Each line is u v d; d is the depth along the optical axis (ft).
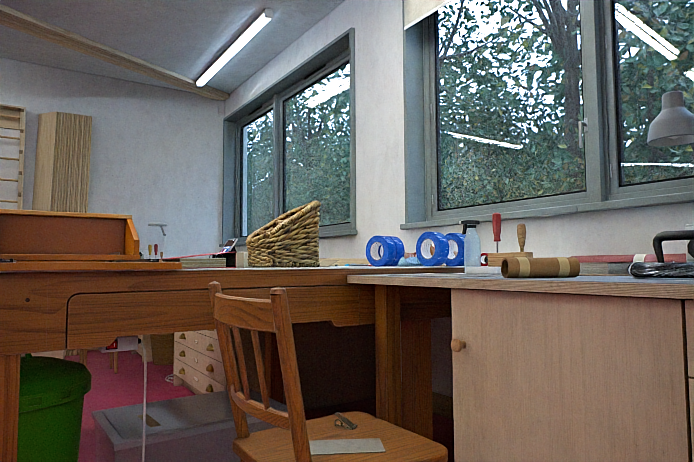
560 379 3.357
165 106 19.147
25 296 3.783
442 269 6.162
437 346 9.774
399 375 5.284
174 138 19.268
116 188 18.037
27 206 16.515
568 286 3.221
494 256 5.664
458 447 4.102
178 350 11.783
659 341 2.849
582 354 3.232
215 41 14.513
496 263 5.637
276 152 16.913
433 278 4.264
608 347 3.092
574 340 3.281
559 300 3.380
